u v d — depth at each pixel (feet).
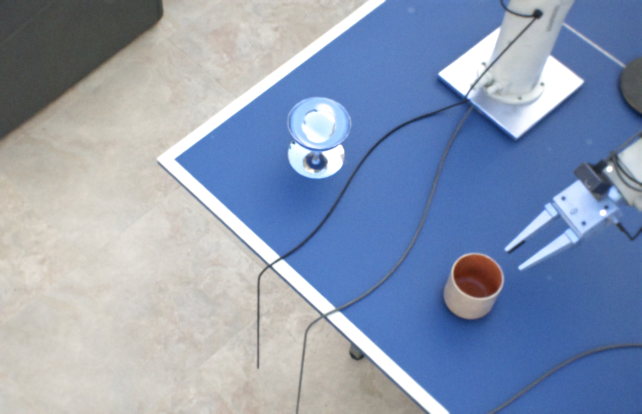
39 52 7.865
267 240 5.061
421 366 4.745
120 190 8.066
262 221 5.118
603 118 5.592
